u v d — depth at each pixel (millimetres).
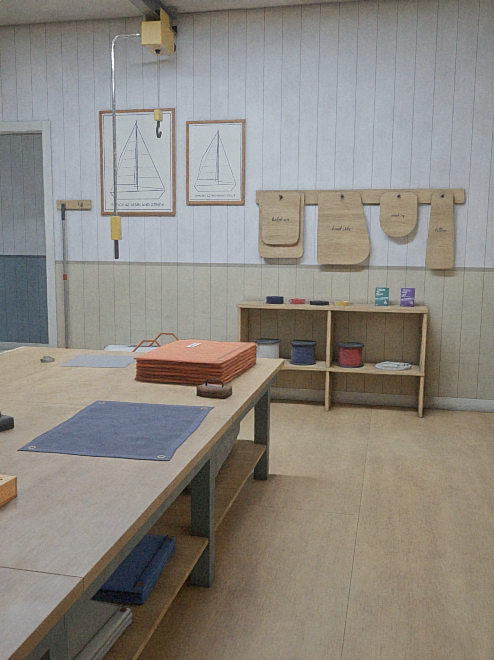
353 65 4652
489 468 3570
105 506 1487
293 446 3922
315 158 4798
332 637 2033
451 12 4465
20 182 6920
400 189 4675
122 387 2685
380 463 3635
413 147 4637
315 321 4962
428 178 4643
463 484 3330
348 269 4854
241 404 2424
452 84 4525
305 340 4919
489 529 2810
